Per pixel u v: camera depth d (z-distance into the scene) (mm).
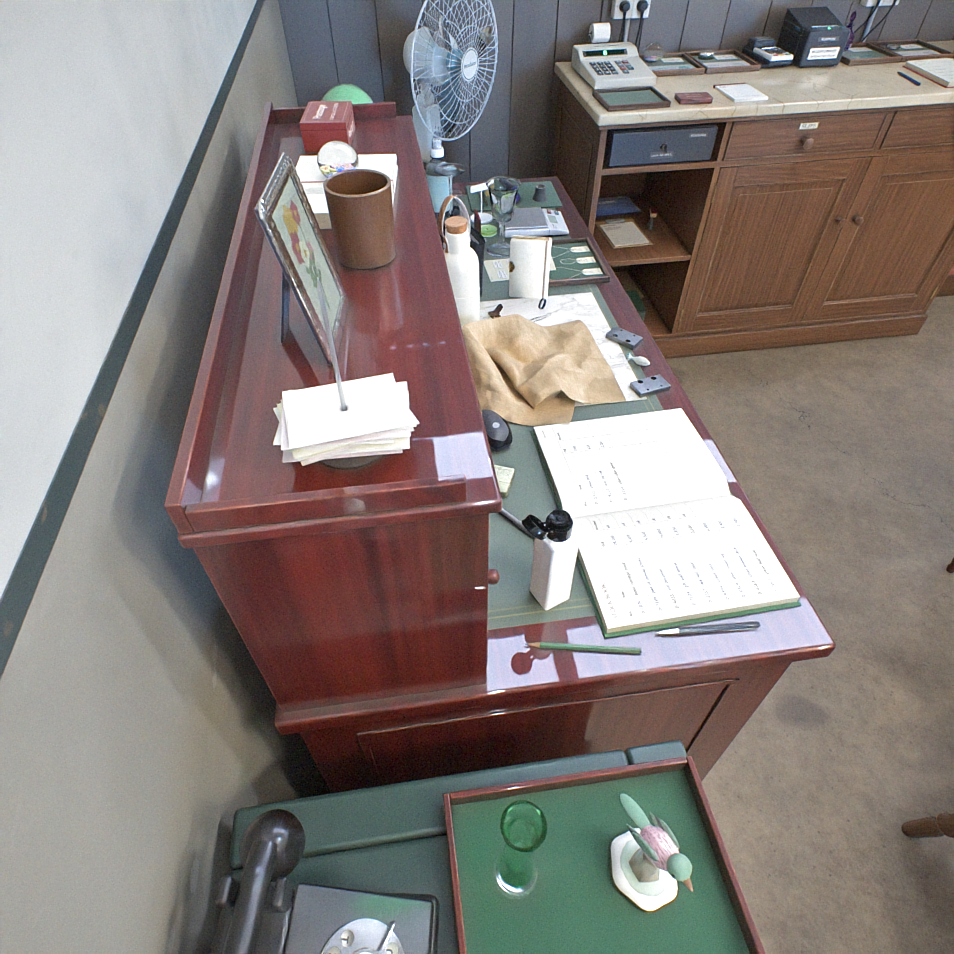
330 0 2010
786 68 2114
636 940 610
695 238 2175
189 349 780
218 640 768
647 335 1303
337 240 774
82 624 473
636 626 830
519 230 1585
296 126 1150
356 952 546
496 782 715
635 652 809
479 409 606
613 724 957
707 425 2247
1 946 357
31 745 400
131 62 701
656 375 1193
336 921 561
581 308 1373
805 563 1834
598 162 1937
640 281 2696
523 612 855
